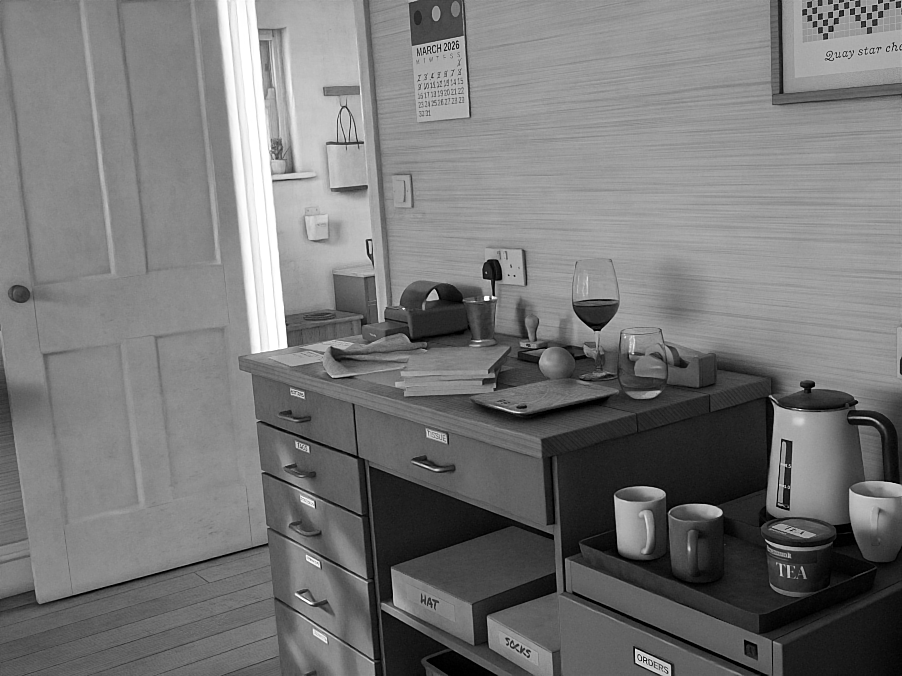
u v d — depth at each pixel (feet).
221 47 12.150
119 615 11.360
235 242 12.472
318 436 7.952
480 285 9.173
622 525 5.654
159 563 12.382
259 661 10.112
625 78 7.478
